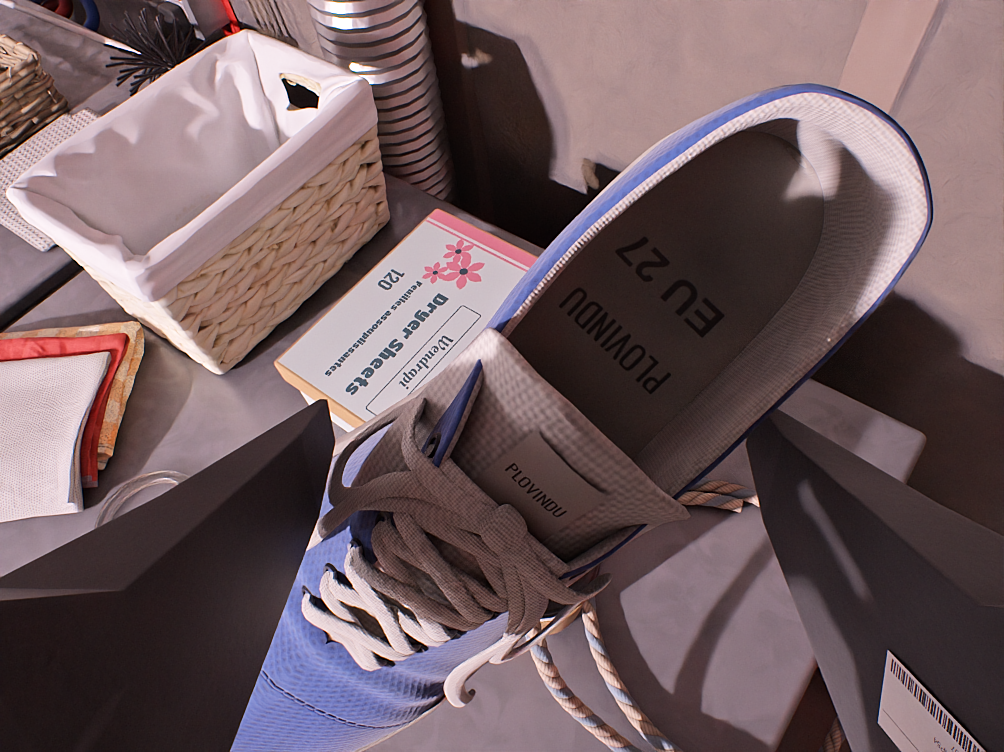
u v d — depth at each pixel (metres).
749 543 0.448
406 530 0.108
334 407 0.465
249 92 0.576
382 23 0.580
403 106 0.651
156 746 0.082
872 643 0.088
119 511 0.499
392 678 0.138
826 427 0.487
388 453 0.118
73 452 0.493
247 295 0.524
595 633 0.417
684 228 0.137
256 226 0.491
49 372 0.537
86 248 0.443
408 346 0.481
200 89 0.554
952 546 0.079
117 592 0.073
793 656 0.409
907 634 0.081
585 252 0.136
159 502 0.092
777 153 0.132
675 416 0.142
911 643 0.081
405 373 0.469
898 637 0.083
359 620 0.129
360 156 0.553
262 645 0.105
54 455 0.501
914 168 0.092
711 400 0.135
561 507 0.103
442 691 0.148
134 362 0.564
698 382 0.140
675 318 0.140
